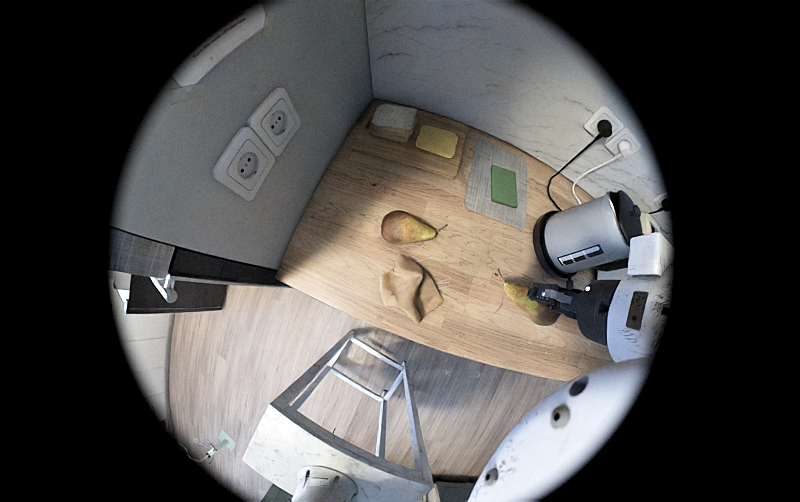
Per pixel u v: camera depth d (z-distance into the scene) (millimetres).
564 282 375
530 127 361
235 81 130
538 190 421
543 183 426
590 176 366
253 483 866
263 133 207
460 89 358
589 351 336
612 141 231
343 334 1210
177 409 985
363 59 328
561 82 212
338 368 1165
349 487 244
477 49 244
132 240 87
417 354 1182
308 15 141
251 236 280
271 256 354
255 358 1165
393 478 266
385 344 1197
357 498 249
